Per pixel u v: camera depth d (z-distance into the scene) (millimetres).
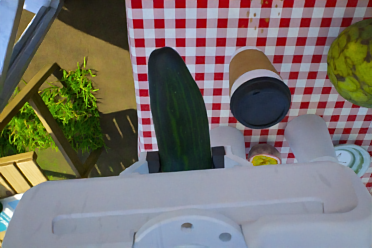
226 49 470
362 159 585
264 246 172
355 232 170
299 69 493
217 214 180
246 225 184
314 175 221
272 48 472
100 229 195
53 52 1282
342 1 435
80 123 1486
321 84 509
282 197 204
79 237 186
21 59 821
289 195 205
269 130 560
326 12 443
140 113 532
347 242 172
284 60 483
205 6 434
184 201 207
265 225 170
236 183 219
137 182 227
